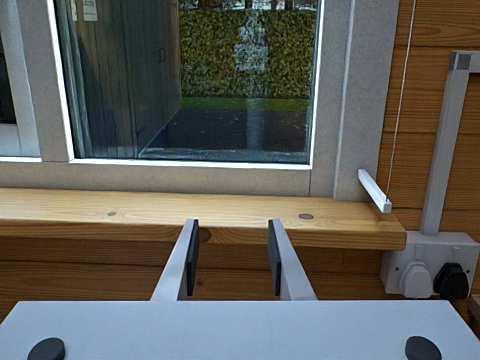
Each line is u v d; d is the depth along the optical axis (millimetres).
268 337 67
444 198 571
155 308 74
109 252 644
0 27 551
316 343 66
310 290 117
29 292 678
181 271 126
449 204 590
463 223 599
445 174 558
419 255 572
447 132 538
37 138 603
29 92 580
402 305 76
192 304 75
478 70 510
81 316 72
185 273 133
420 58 523
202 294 663
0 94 1779
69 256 650
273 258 145
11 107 1863
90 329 69
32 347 65
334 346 66
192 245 145
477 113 544
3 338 66
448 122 533
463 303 646
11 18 547
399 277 586
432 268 581
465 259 574
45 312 73
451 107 526
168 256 642
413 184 582
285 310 74
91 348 65
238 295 661
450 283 561
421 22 509
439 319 72
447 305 76
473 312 623
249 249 631
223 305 75
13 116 1880
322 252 627
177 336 67
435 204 573
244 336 68
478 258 618
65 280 666
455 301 646
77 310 73
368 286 644
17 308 73
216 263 642
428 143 561
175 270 126
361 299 653
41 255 652
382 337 68
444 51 519
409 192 587
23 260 659
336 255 627
